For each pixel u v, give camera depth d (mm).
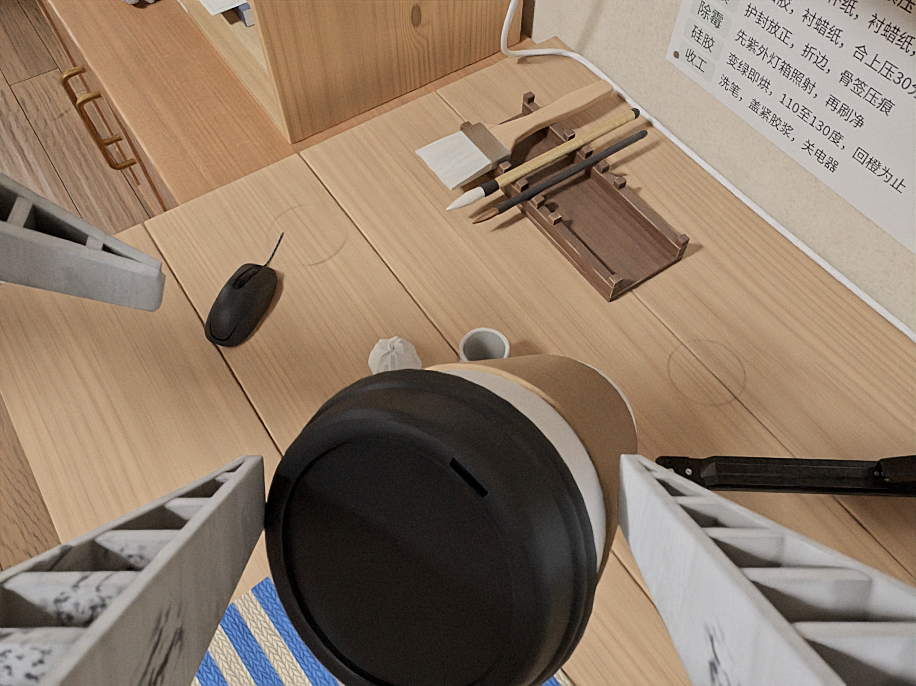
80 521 528
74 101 1016
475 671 125
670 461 540
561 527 120
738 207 679
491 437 120
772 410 572
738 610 85
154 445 558
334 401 137
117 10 880
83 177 1723
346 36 705
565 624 122
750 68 611
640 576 507
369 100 781
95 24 867
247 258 650
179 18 873
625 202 659
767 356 597
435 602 126
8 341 606
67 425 567
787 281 636
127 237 662
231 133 773
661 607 115
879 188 565
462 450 116
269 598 496
